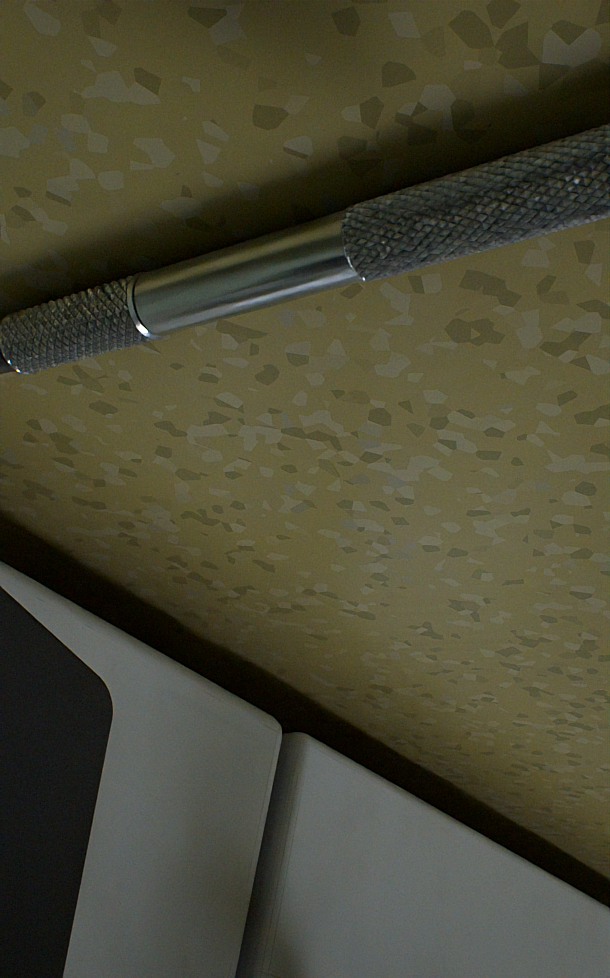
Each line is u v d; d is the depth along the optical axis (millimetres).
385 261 109
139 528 188
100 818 176
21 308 141
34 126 114
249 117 107
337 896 215
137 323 126
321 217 114
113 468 172
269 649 224
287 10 96
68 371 151
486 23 94
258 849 202
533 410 139
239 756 202
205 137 111
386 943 223
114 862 176
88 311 129
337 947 212
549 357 130
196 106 107
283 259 114
